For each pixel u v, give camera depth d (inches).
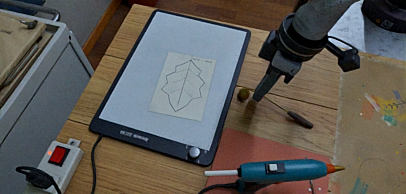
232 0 69.81
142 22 26.24
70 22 53.16
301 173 14.93
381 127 21.03
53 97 24.34
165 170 19.44
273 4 69.19
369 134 20.75
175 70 23.08
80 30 56.85
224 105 21.56
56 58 23.21
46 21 23.62
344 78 23.19
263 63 23.94
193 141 20.11
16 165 21.96
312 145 20.36
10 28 21.79
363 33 29.82
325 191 18.62
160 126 20.68
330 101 22.15
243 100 22.18
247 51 24.57
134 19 26.42
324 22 13.59
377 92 22.54
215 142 20.09
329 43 15.53
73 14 53.42
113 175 19.25
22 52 20.80
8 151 20.78
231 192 18.60
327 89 22.69
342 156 19.92
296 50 15.01
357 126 21.06
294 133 20.82
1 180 20.82
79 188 18.81
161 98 21.80
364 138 20.59
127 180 19.09
